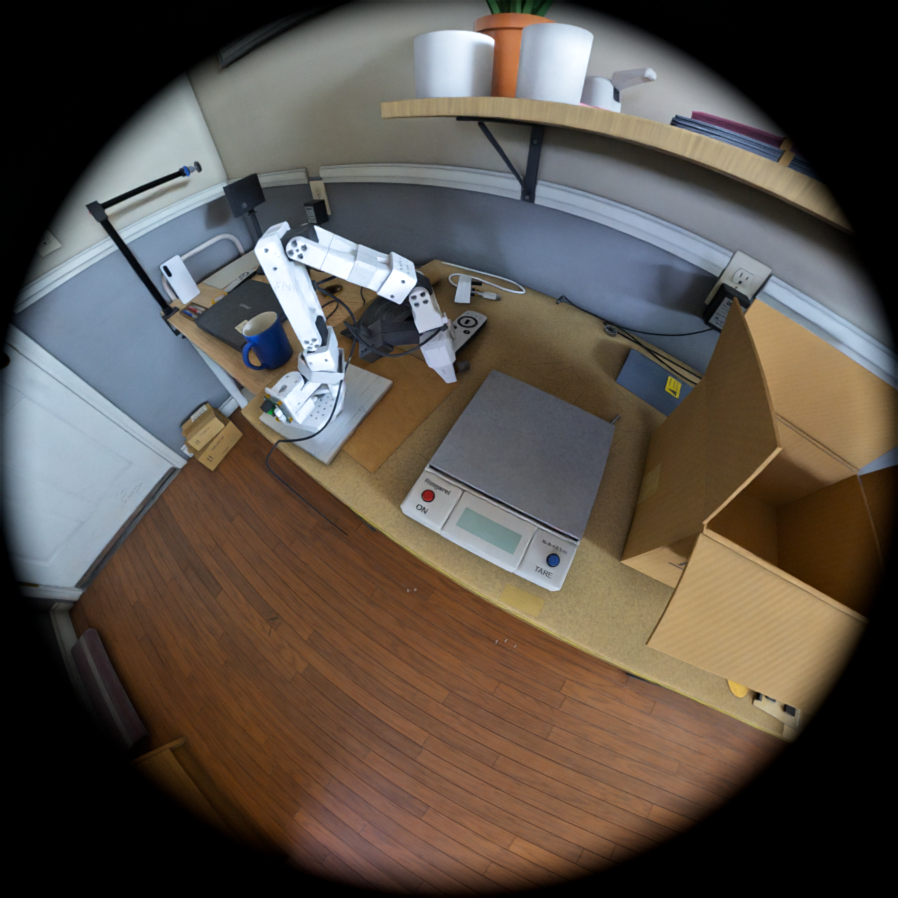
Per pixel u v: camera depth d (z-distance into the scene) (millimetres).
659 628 178
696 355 485
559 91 153
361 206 655
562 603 294
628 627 273
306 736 689
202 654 794
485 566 319
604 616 283
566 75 142
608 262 470
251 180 574
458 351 477
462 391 449
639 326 530
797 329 191
